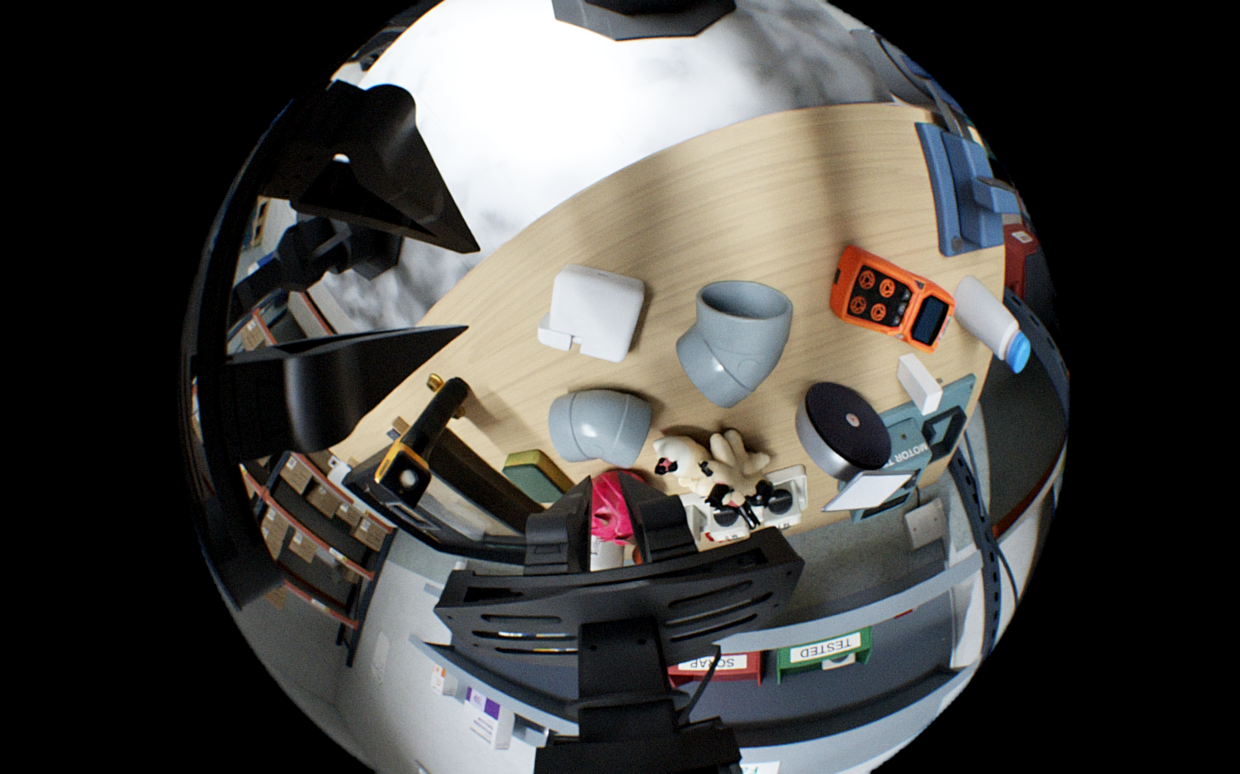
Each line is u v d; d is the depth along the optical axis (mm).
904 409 252
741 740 217
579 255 213
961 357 191
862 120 89
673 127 219
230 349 643
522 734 377
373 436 473
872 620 223
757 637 308
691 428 331
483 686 393
